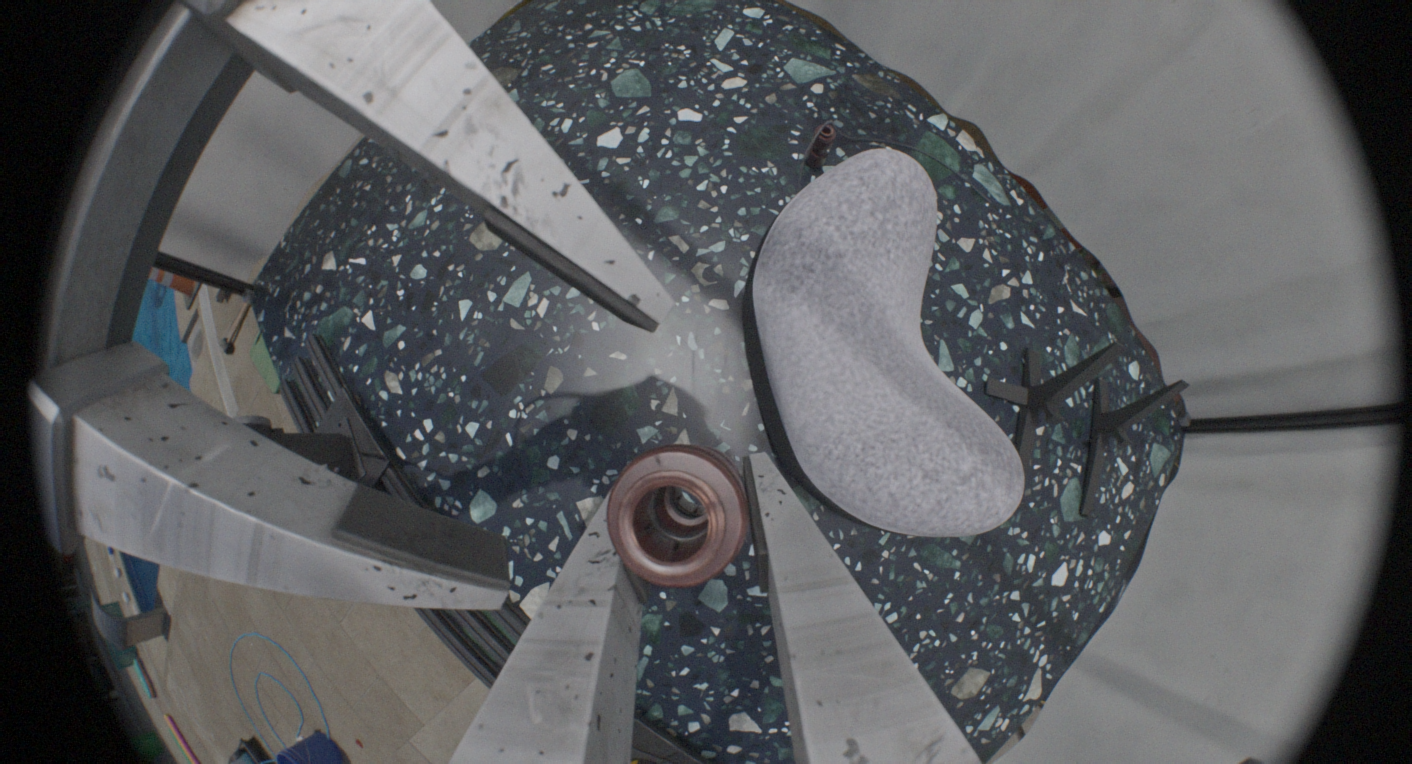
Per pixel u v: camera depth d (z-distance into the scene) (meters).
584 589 0.062
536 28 0.438
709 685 0.350
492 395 0.376
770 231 0.255
